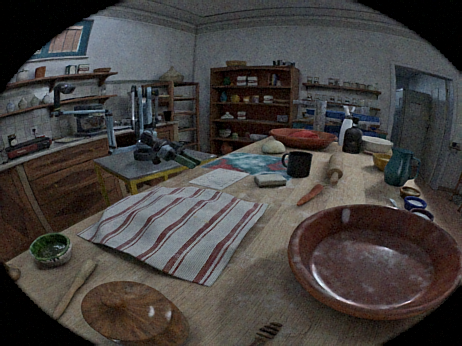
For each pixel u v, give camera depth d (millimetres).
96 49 1582
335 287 294
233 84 2796
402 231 407
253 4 1788
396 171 700
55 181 1318
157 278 329
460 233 1381
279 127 3085
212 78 2804
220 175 811
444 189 2385
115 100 2177
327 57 2305
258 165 933
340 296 272
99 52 1641
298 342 195
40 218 1207
